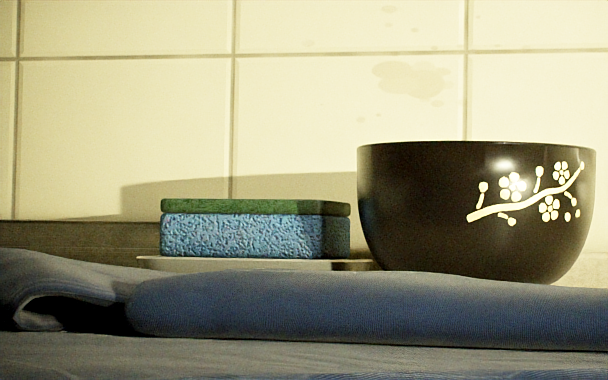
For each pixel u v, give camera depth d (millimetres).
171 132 949
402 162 728
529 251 725
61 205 965
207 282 426
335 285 418
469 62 905
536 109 894
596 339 390
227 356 366
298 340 421
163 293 427
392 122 915
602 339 390
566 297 400
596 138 884
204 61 946
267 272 430
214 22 946
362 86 921
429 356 376
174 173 947
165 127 950
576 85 889
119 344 401
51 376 315
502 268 725
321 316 411
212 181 941
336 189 921
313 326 411
